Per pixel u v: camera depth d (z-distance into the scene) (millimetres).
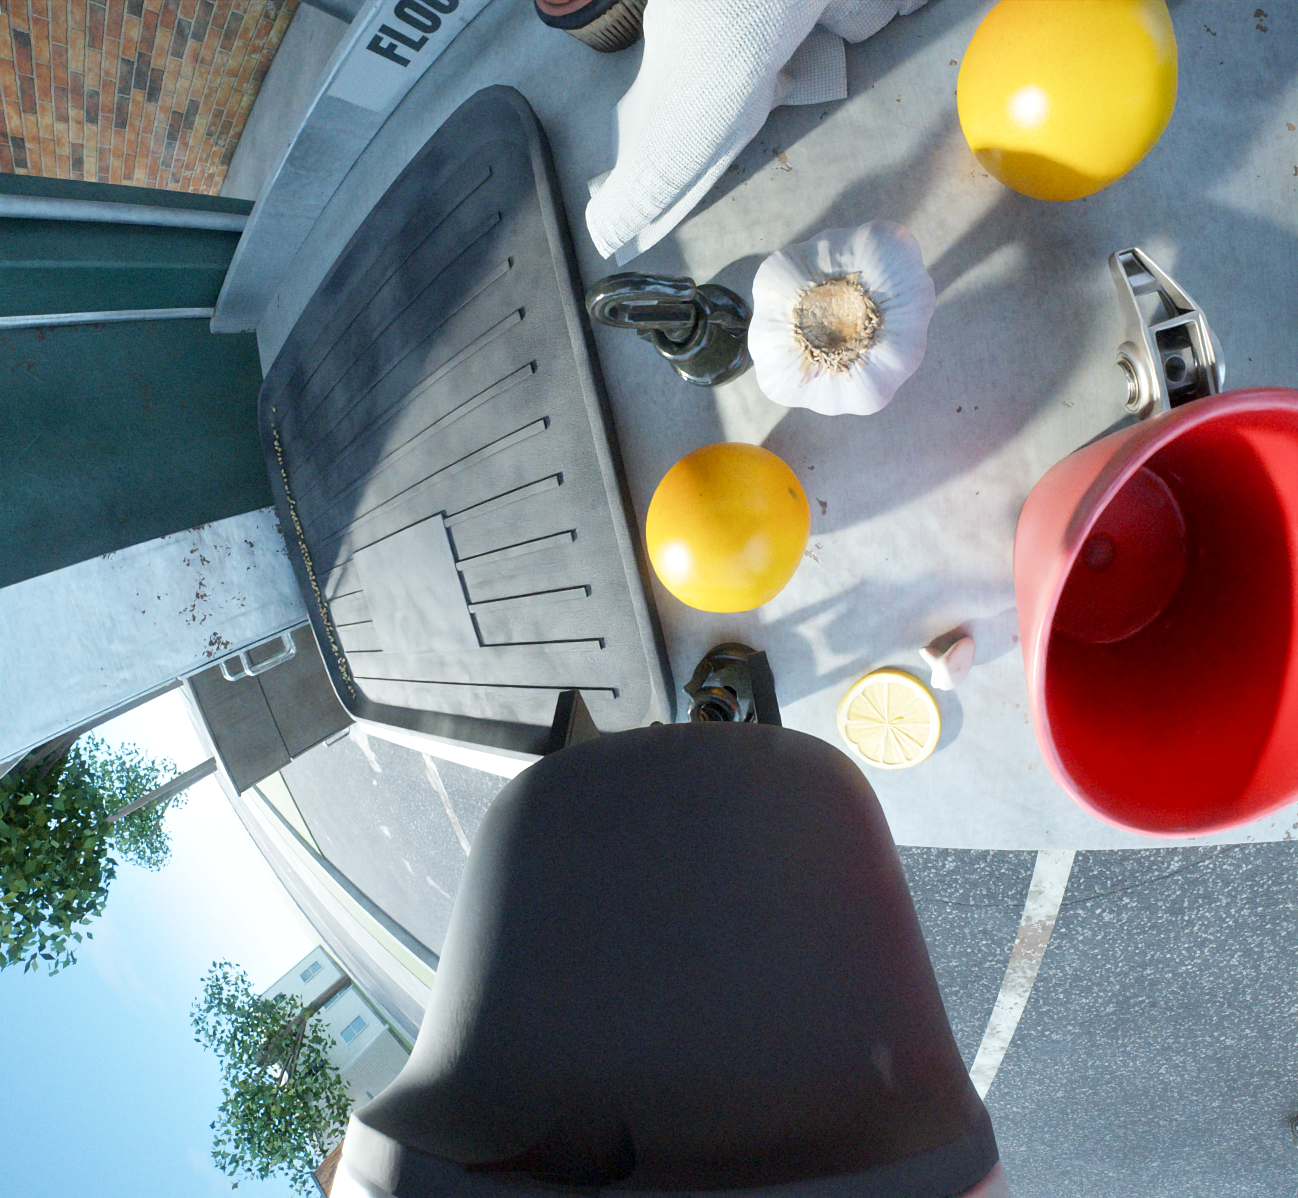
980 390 150
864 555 194
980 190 124
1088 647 145
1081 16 54
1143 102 59
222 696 1130
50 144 1009
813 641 218
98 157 1249
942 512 172
